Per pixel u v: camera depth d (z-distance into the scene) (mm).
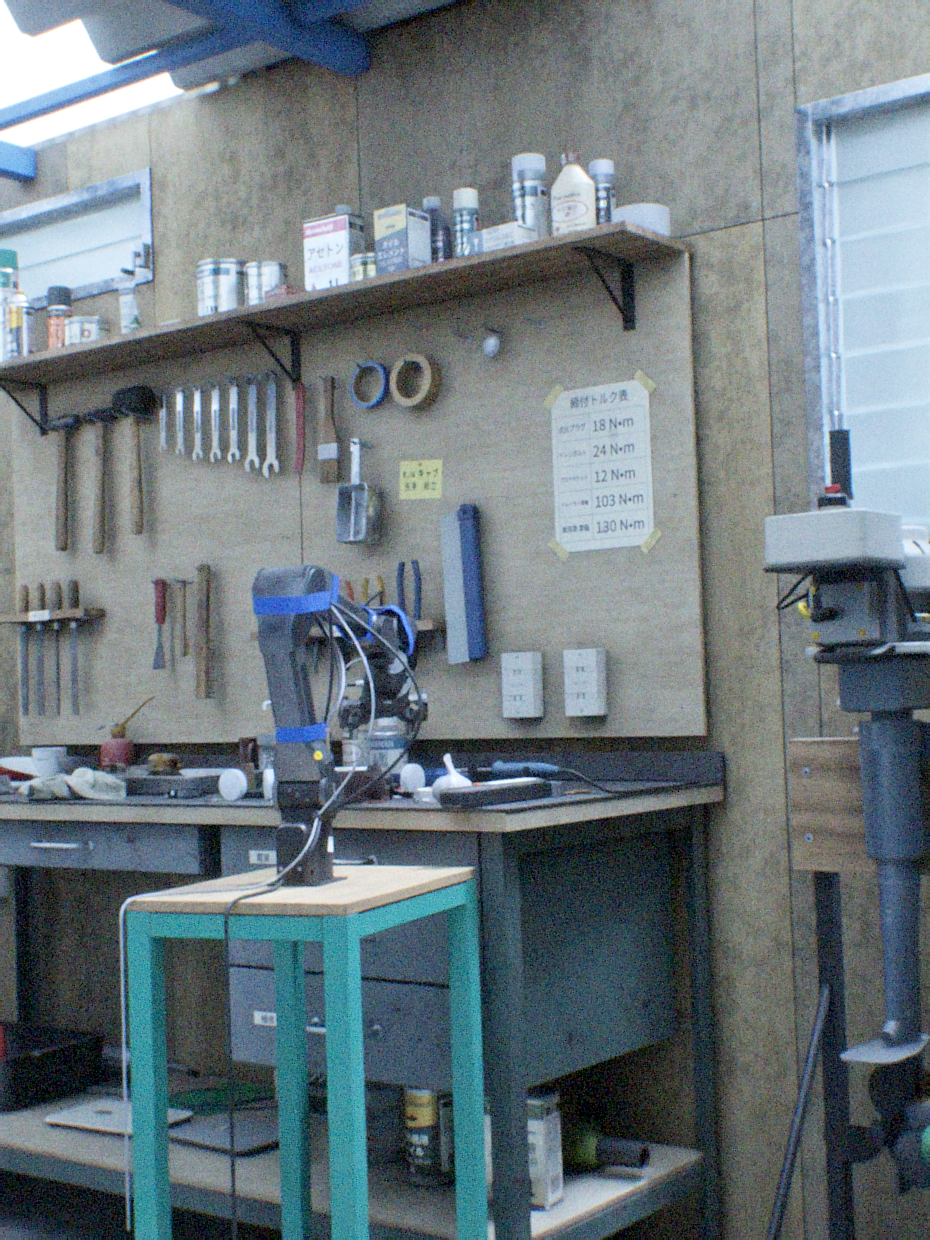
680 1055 3054
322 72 3596
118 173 3976
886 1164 2818
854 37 2874
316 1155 3025
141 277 3917
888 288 2872
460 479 3310
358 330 3470
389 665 2626
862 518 2239
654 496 3048
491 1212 2658
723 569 3012
